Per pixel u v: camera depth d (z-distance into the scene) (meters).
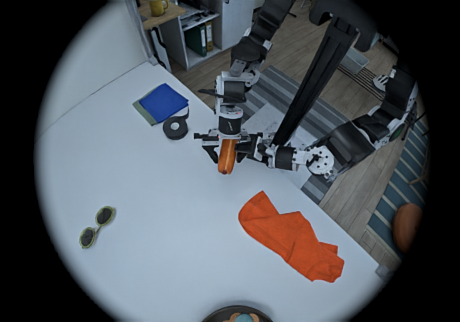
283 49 2.007
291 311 0.409
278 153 0.400
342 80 1.852
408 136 1.594
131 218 0.486
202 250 0.464
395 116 0.362
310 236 0.475
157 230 0.478
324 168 0.344
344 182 1.359
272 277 0.444
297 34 2.175
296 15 2.352
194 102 0.666
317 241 0.469
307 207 0.525
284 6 0.364
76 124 0.605
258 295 0.425
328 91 1.761
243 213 0.505
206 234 0.482
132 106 0.647
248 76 0.338
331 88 1.783
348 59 1.626
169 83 0.701
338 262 0.451
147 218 0.490
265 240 0.478
